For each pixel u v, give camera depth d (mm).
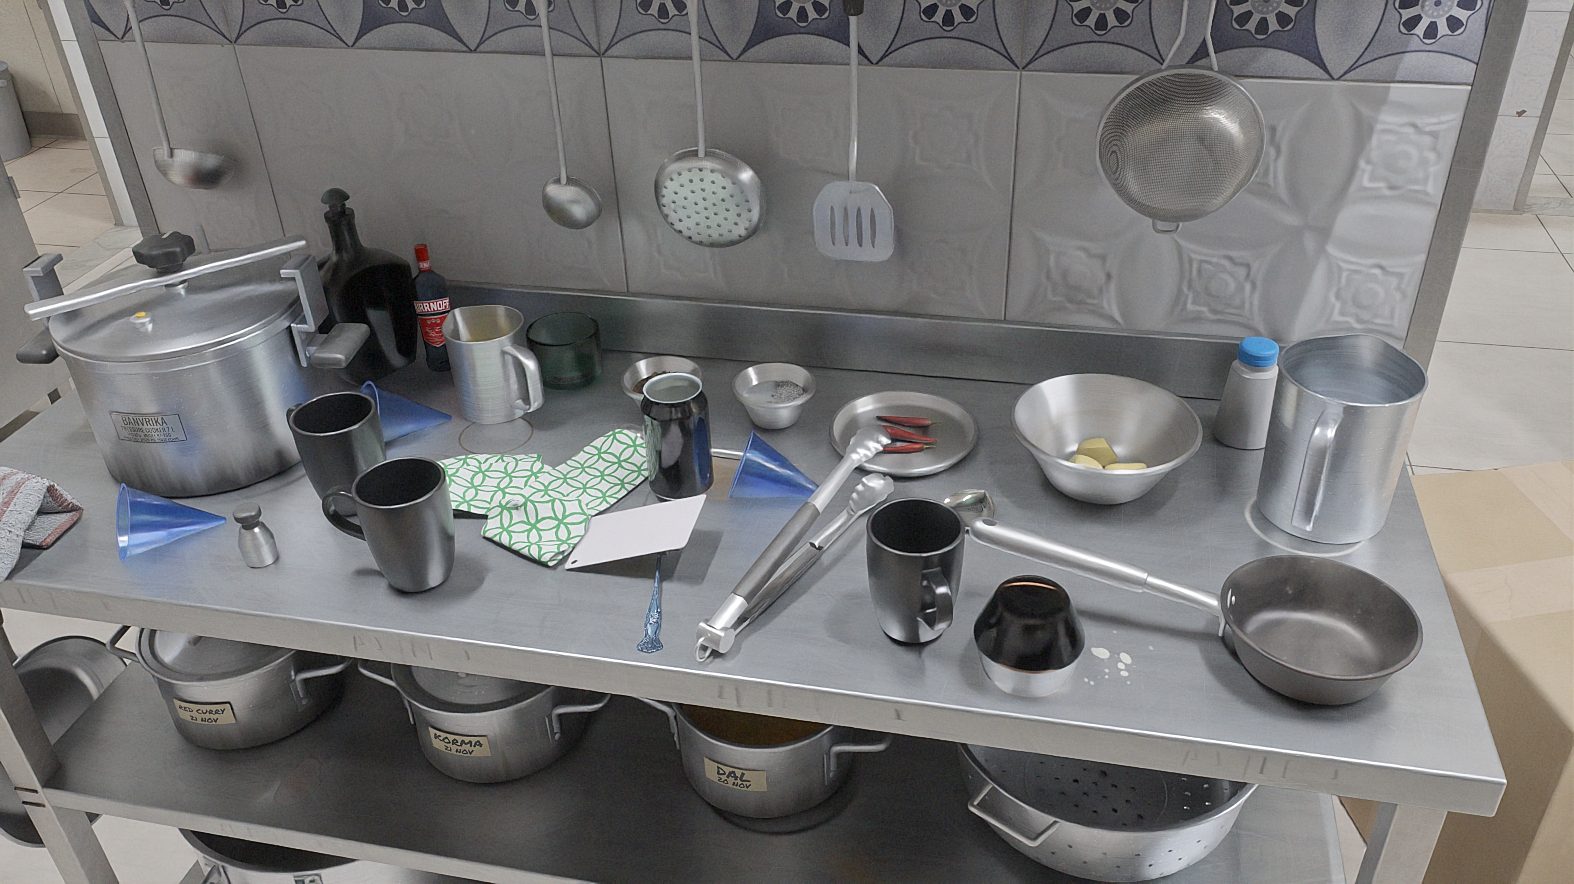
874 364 1477
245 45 1466
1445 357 3149
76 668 1625
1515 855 1553
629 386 1403
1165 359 1392
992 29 1271
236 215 1598
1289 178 1285
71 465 1371
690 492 1261
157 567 1215
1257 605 1093
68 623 2465
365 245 1579
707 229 1384
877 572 1048
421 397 1468
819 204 1328
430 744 1428
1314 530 1182
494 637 1114
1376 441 1118
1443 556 1684
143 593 1182
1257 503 1239
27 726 1420
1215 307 1376
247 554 1199
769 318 1475
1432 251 1291
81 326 1256
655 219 1470
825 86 1340
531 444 1376
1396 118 1232
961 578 1161
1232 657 1062
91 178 4523
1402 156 1249
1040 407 1308
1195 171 1302
